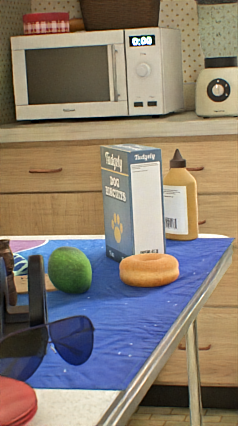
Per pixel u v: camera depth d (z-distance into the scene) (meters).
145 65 3.094
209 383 3.058
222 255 1.748
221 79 2.972
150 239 1.654
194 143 2.939
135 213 1.639
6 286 1.325
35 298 1.206
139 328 1.298
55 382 1.095
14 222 3.107
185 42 3.510
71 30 3.430
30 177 3.080
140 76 3.104
